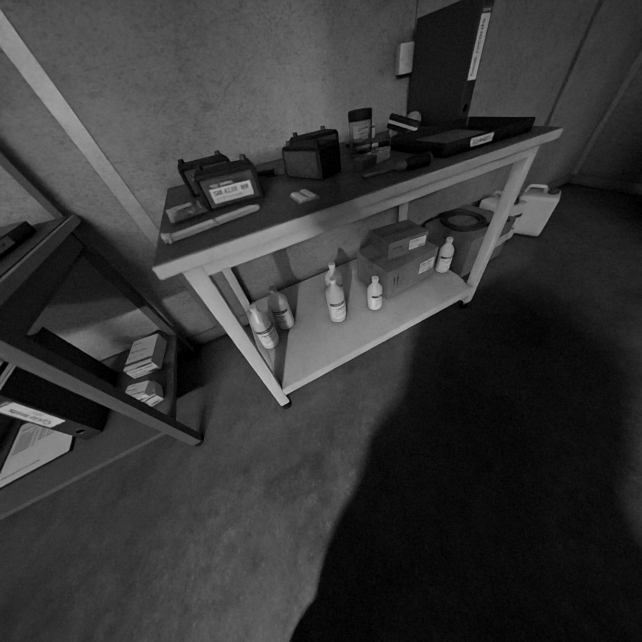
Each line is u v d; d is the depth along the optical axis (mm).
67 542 753
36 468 740
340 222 544
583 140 1885
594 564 576
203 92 733
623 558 577
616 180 1895
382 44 876
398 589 591
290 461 831
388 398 945
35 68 574
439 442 810
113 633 604
